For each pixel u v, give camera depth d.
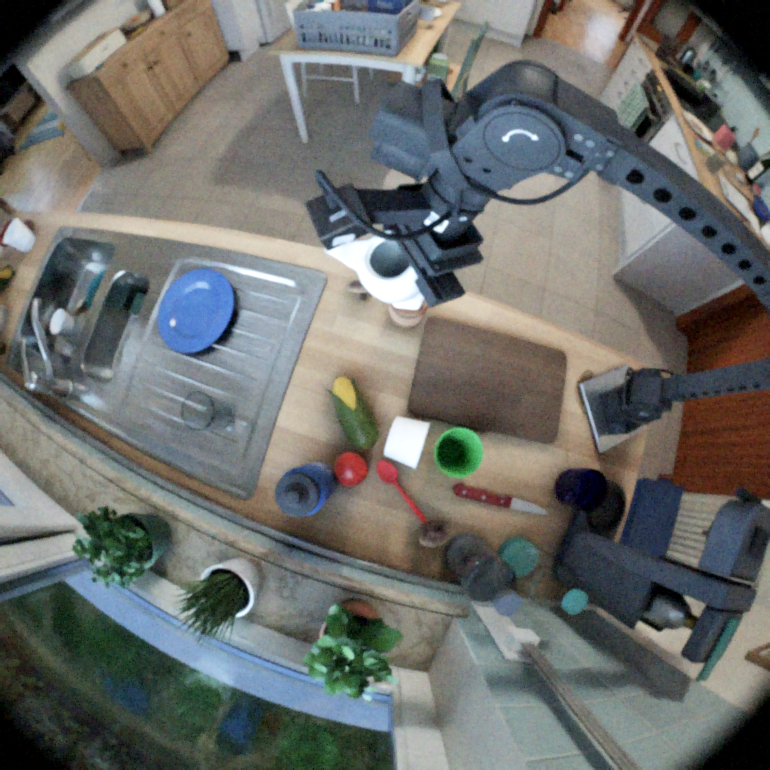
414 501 0.683
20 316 0.743
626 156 0.159
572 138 0.160
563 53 2.139
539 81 0.150
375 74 1.975
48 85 0.860
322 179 0.217
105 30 0.926
